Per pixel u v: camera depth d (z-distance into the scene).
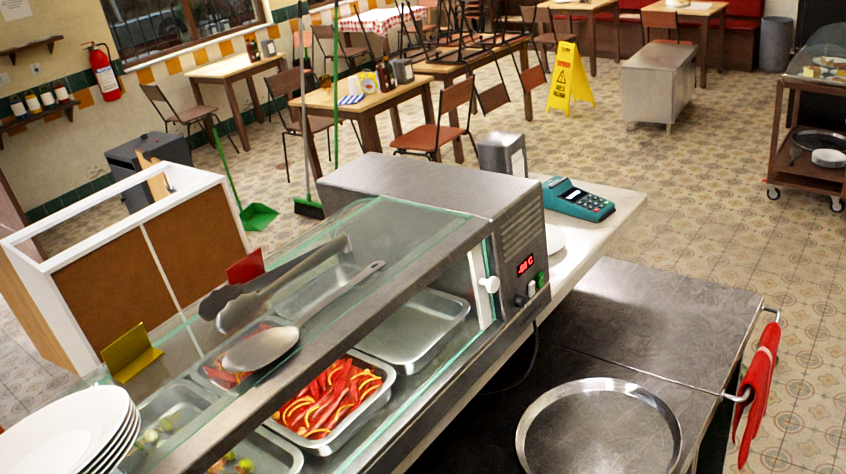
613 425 1.132
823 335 2.647
